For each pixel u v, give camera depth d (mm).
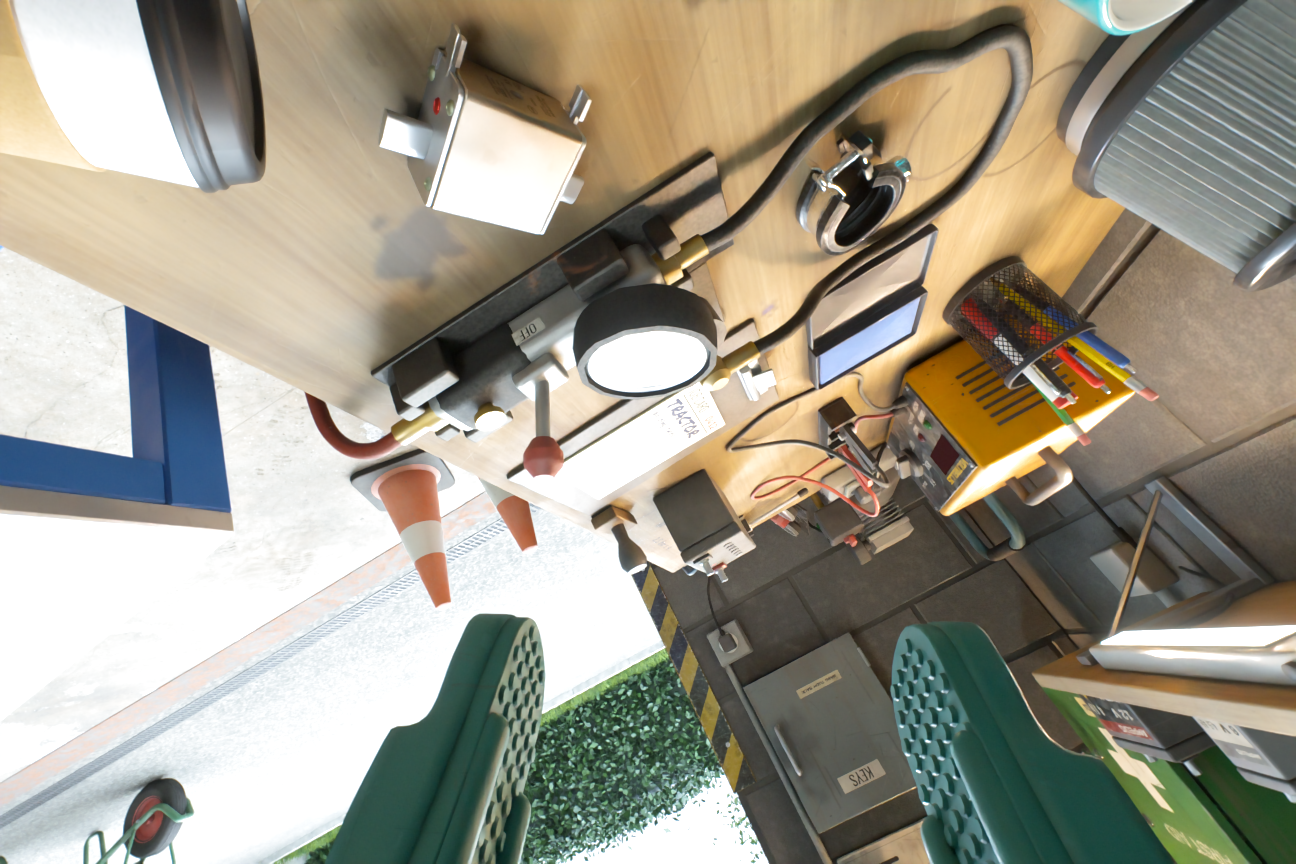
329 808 6936
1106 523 876
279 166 199
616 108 235
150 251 204
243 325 243
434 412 300
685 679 1455
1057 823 66
